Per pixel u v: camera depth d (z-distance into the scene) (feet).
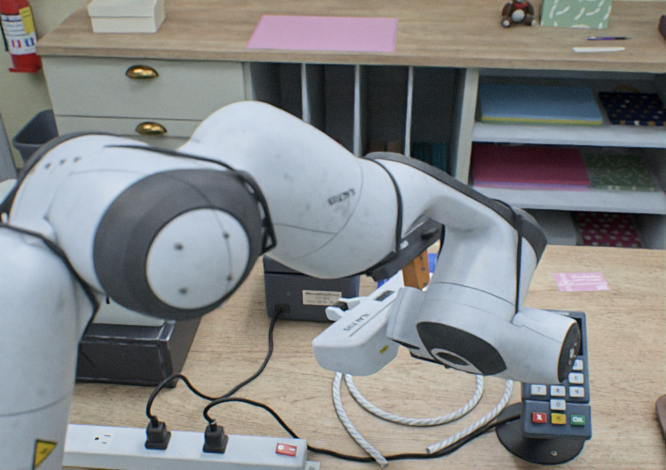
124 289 1.567
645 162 9.625
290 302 4.276
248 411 3.809
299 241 2.002
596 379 3.981
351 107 10.228
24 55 9.845
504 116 8.583
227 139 1.869
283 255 2.064
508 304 2.602
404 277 3.022
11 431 1.649
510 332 2.601
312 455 3.582
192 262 1.568
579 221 9.930
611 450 3.598
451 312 2.574
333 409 3.818
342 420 3.730
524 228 2.657
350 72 9.947
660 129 8.512
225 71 8.108
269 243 2.011
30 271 1.626
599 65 7.647
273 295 4.257
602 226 9.831
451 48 7.906
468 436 3.645
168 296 1.586
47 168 1.831
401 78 9.933
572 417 3.285
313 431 3.701
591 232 9.719
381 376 4.006
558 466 3.523
